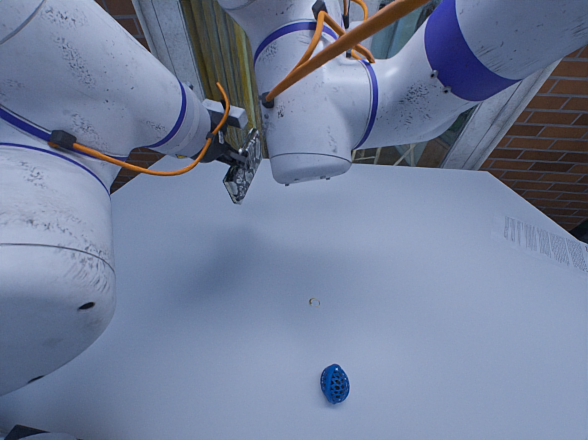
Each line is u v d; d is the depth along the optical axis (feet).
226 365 1.275
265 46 0.589
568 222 4.160
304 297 1.627
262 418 1.090
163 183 2.982
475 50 0.444
